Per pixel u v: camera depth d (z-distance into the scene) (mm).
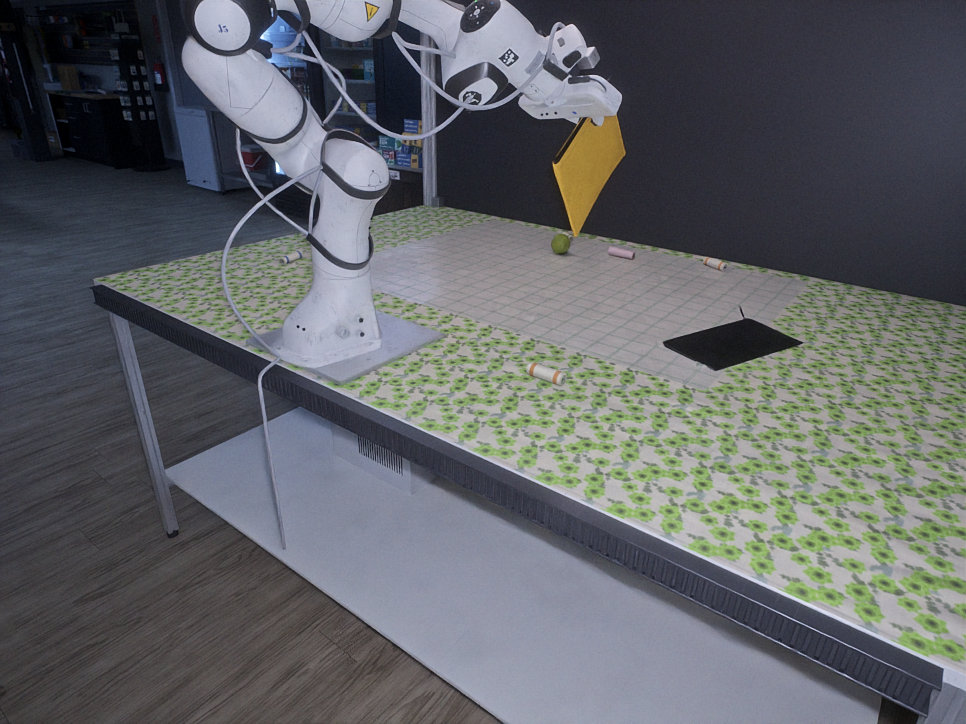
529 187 2235
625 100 1921
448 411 1046
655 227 2001
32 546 1927
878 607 686
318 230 1143
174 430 2538
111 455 2371
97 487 2195
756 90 1697
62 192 6710
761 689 1289
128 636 1639
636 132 1934
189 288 1562
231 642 1630
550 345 1300
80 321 3534
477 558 1608
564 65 1033
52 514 2062
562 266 1804
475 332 1353
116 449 2407
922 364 1260
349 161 1041
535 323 1405
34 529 1996
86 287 4042
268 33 5380
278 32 5236
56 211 5917
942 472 921
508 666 1324
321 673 1555
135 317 1458
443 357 1235
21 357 3104
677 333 1373
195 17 808
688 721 1222
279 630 1668
